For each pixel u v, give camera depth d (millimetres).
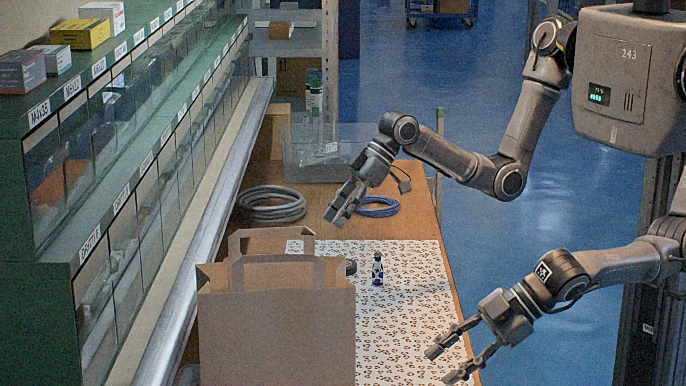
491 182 1978
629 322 2132
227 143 2169
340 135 6585
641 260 1455
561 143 6387
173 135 1586
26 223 972
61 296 1002
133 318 1289
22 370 1034
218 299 1223
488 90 7981
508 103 7521
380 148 1829
